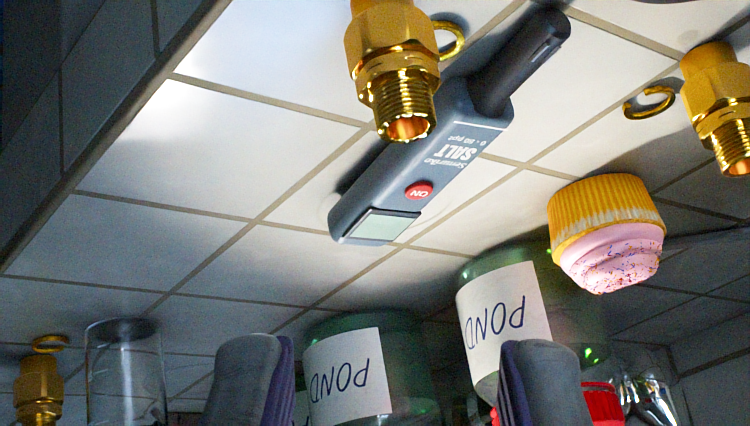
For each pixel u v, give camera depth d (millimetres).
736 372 786
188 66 358
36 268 497
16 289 517
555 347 164
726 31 394
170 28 355
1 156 515
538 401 150
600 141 466
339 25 349
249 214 479
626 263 481
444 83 389
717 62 393
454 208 511
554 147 464
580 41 384
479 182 487
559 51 388
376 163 430
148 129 393
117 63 394
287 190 462
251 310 602
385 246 543
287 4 334
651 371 713
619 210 486
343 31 353
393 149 418
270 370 158
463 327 580
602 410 530
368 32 317
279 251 526
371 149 438
